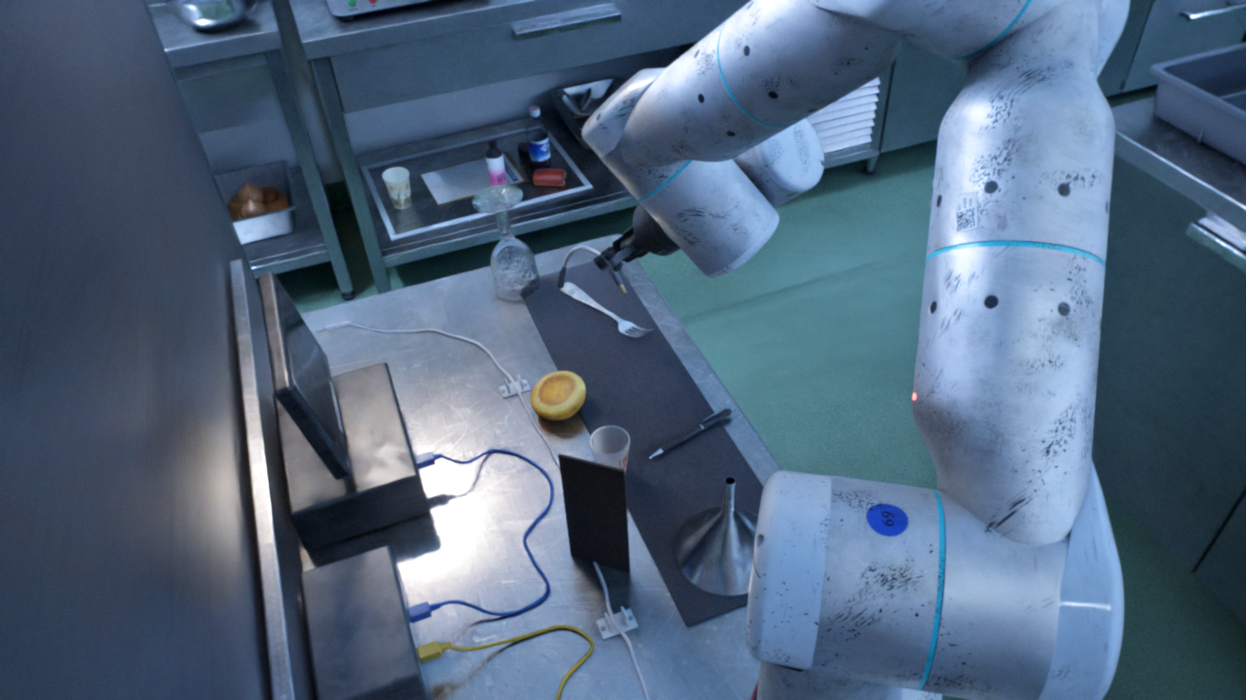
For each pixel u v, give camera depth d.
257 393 1.098
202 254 1.150
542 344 1.326
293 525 1.070
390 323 1.378
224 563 0.801
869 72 0.666
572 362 1.288
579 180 3.011
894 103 3.062
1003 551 0.500
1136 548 2.083
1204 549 1.800
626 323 1.341
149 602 0.578
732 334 2.703
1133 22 3.230
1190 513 1.808
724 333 2.708
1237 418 1.645
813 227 3.100
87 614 0.478
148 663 0.545
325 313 1.403
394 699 0.886
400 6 2.398
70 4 0.835
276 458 1.089
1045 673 0.489
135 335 0.728
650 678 0.929
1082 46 0.570
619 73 3.406
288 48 2.923
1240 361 1.607
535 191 2.972
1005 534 0.506
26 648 0.402
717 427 1.182
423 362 1.308
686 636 0.963
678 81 0.790
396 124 3.213
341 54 2.317
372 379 1.181
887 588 0.500
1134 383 1.852
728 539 0.987
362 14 2.368
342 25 2.318
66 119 0.711
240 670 0.750
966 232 0.543
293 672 0.825
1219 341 1.636
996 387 0.516
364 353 1.328
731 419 1.197
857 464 2.306
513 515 1.094
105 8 0.991
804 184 0.950
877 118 3.081
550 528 1.077
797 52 0.667
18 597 0.408
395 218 2.888
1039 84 0.541
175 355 0.845
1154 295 1.744
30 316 0.519
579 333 1.335
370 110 3.147
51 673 0.419
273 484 1.014
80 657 0.454
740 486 1.107
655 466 1.137
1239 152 1.593
